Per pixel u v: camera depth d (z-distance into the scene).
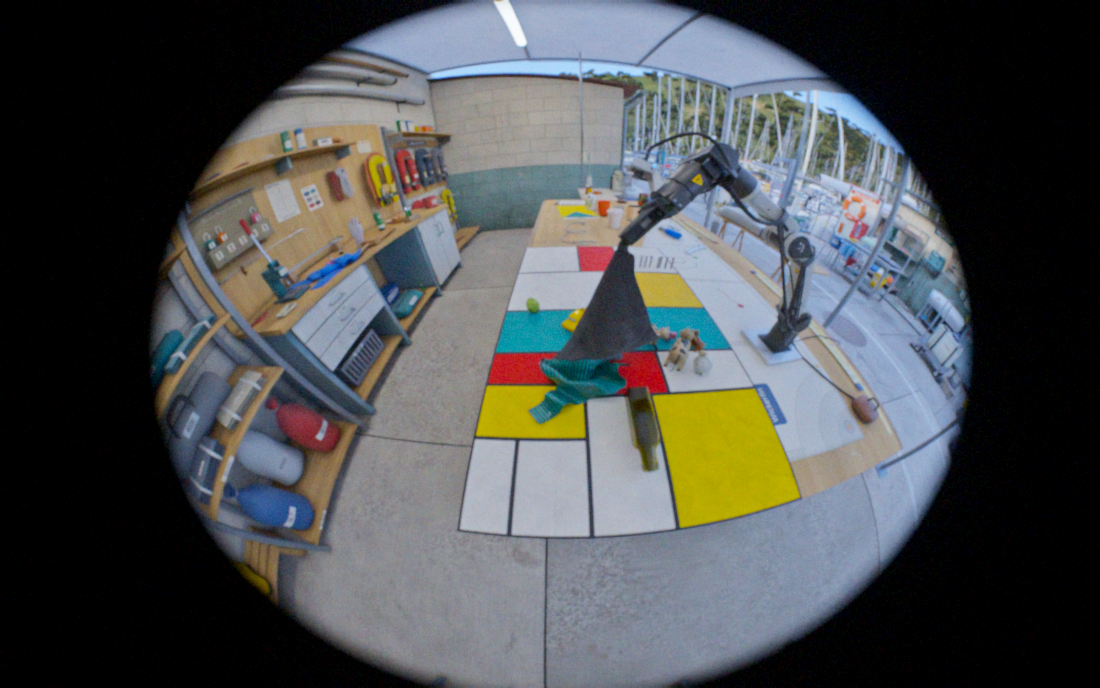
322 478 0.912
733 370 0.585
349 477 1.039
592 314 0.471
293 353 0.859
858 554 0.467
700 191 0.308
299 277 1.137
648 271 0.981
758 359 0.610
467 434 1.283
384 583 0.647
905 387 1.196
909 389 1.166
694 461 0.424
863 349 1.613
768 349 0.616
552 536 0.340
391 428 1.294
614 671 0.362
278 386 1.039
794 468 0.377
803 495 0.329
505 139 2.681
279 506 0.577
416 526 0.896
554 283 0.917
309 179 1.009
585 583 0.730
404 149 1.884
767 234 0.406
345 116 1.023
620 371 0.601
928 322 1.771
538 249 1.175
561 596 0.687
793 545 0.684
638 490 0.394
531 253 1.140
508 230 3.811
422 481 1.072
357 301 1.217
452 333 1.913
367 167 1.451
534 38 1.116
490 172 3.077
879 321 1.963
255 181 0.608
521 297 0.853
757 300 0.832
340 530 0.805
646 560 0.788
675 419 0.497
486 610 0.622
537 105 2.286
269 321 0.777
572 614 0.620
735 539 0.791
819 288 2.476
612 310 0.447
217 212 0.445
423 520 0.923
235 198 0.525
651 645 0.460
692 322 0.732
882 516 0.561
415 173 2.196
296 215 1.018
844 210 3.374
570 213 1.721
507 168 3.043
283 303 0.892
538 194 3.393
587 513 0.369
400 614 0.536
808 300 2.232
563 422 0.505
